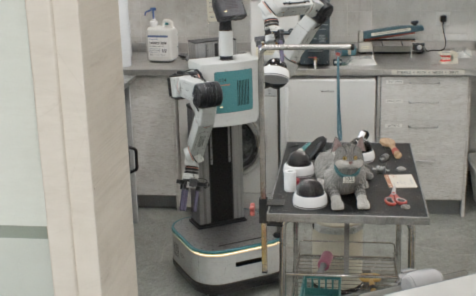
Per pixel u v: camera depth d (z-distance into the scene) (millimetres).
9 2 882
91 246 948
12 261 972
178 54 5211
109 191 992
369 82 4586
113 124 1005
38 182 938
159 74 4747
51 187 924
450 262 4188
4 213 956
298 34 3729
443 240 4463
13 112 918
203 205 4007
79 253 953
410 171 3179
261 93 2754
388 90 4611
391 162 3297
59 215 933
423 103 4568
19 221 956
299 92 4658
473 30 5037
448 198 4743
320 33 4610
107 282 988
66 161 920
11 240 964
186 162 3581
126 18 4771
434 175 4715
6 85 909
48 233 942
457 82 4545
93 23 922
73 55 884
